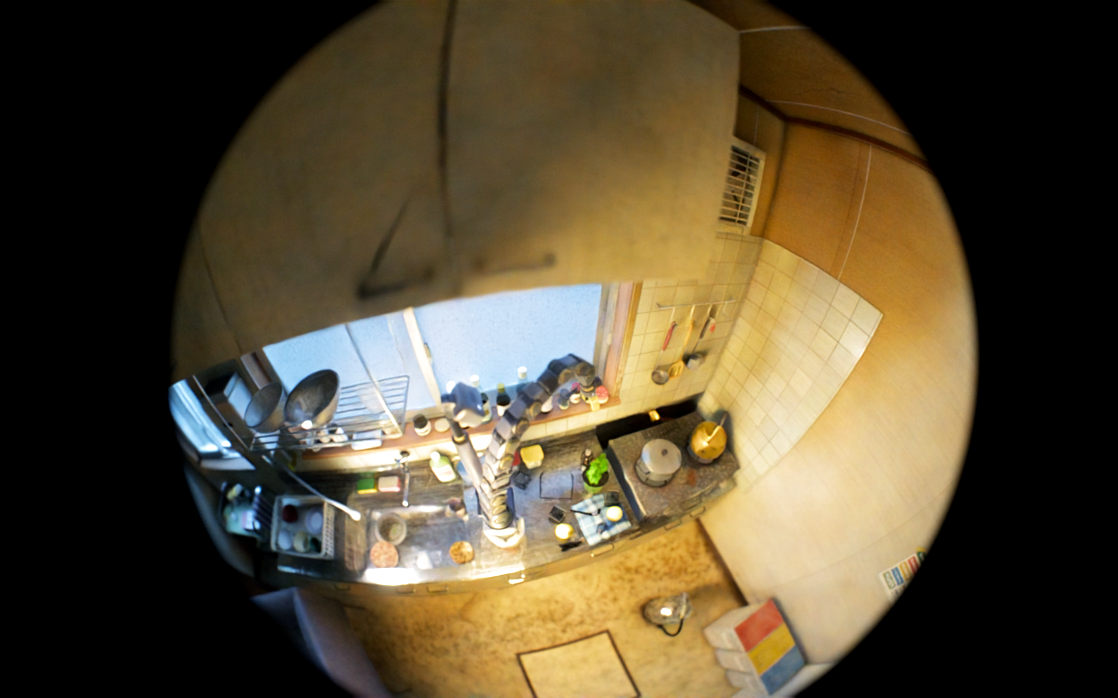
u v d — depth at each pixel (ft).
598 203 1.158
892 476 1.467
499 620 3.682
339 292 0.957
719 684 2.134
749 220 2.696
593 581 4.536
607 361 4.009
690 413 5.363
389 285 1.051
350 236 0.844
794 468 3.081
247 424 1.301
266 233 0.608
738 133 2.060
